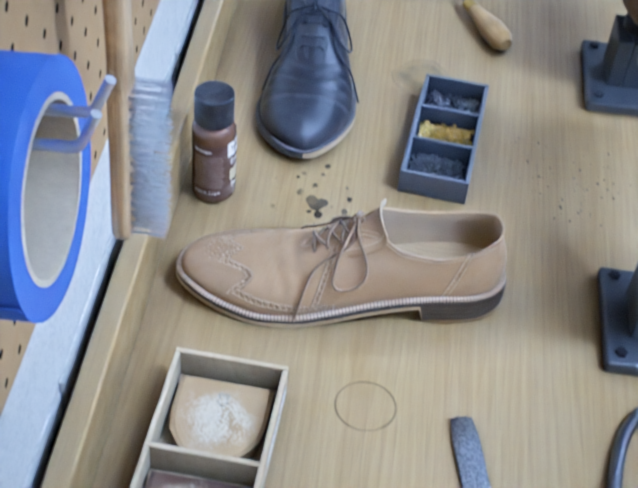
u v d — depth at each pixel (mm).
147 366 1005
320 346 1034
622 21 1299
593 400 1012
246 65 1316
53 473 841
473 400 1003
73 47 729
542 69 1349
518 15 1424
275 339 1036
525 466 959
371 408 990
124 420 964
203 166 1122
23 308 474
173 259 1096
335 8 1270
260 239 1064
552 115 1289
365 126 1254
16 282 462
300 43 1251
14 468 808
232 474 915
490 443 972
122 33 678
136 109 717
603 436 985
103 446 939
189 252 1056
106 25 675
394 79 1316
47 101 479
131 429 958
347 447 960
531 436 980
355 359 1026
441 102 1268
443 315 1054
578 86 1330
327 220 1148
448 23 1402
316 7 1257
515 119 1280
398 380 1013
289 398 991
